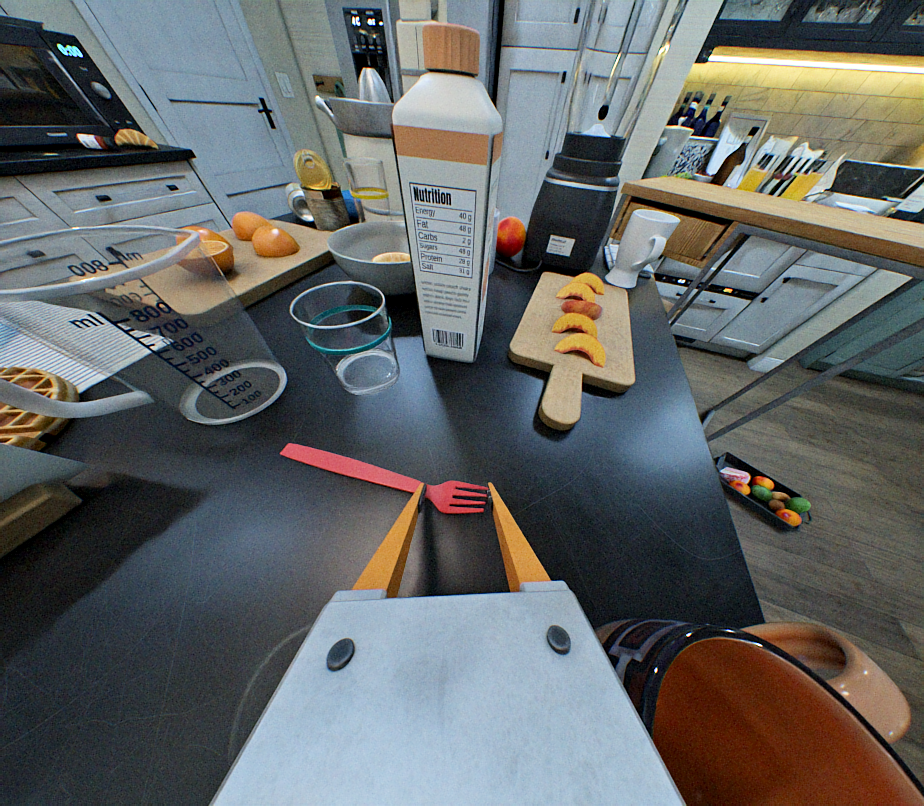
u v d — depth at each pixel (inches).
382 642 2.34
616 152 15.40
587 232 17.52
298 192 21.55
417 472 8.42
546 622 2.58
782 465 51.44
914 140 50.12
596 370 11.44
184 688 5.10
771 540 41.65
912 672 32.22
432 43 5.34
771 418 59.91
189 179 45.95
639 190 37.01
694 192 35.66
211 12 56.08
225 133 64.05
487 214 7.30
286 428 9.17
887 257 25.08
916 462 54.29
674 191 35.03
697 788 4.19
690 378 67.56
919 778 26.77
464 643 2.36
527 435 9.70
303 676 2.07
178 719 4.85
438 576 6.60
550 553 7.13
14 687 4.97
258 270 15.14
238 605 5.97
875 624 35.22
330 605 2.70
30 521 6.38
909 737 28.61
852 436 57.93
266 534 6.96
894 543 42.71
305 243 18.31
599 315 14.30
